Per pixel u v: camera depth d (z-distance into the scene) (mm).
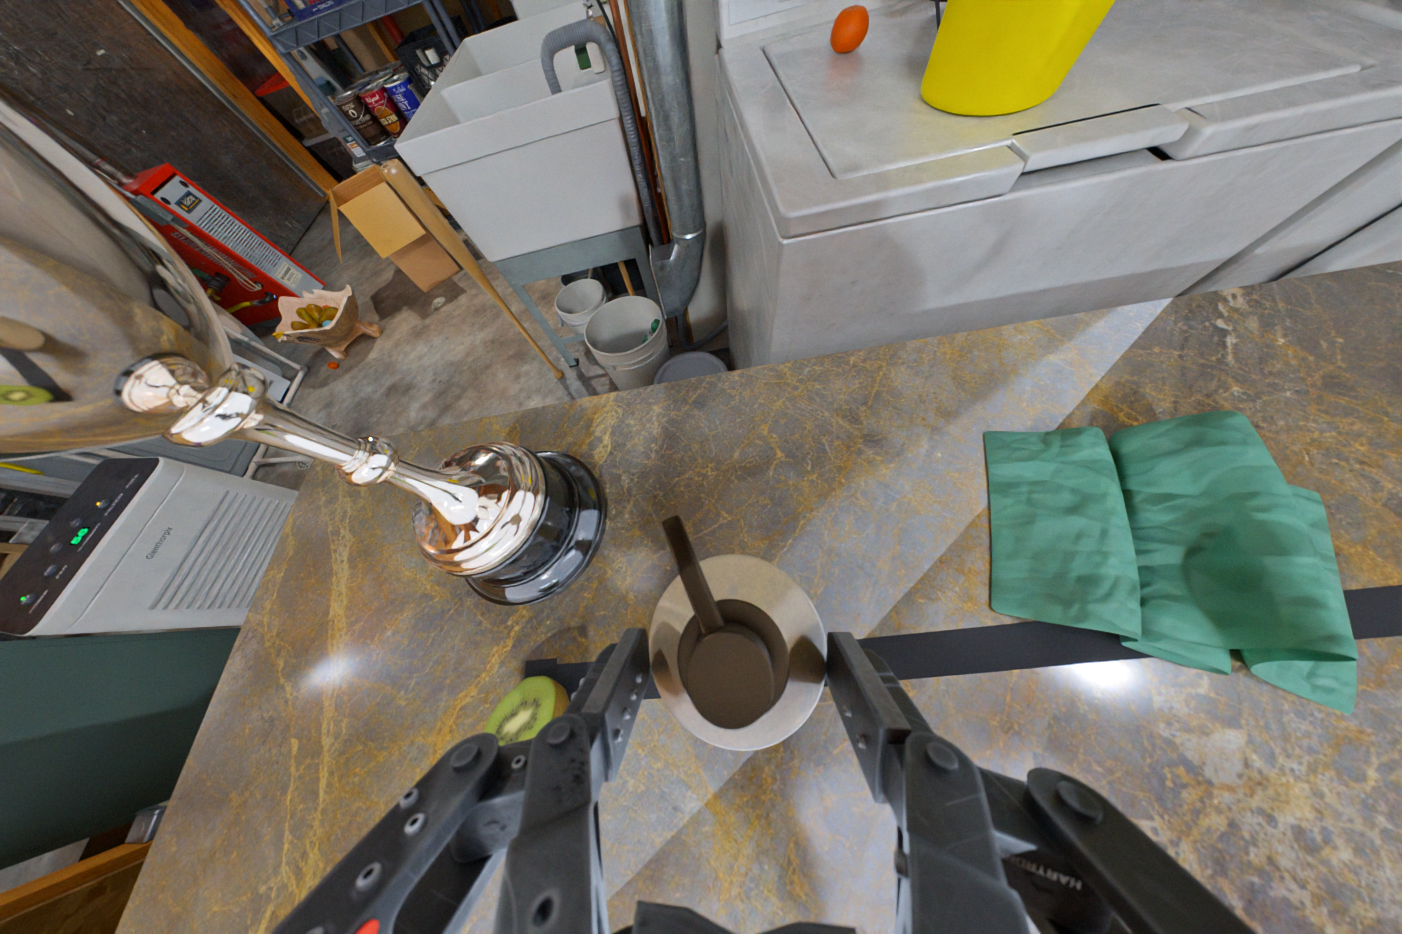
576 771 58
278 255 2008
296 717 244
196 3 2222
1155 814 157
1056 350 264
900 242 355
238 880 208
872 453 255
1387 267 247
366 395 1728
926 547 222
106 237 67
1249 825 150
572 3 1034
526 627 244
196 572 708
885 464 250
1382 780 149
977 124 327
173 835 225
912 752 58
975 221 339
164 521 668
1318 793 150
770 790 185
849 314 445
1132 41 346
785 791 184
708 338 1290
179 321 80
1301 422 214
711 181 845
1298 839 146
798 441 269
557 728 66
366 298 2134
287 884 203
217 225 1717
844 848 171
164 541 668
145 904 210
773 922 164
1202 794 157
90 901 493
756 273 497
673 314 1103
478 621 252
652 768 198
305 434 123
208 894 207
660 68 577
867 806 176
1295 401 220
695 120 730
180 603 687
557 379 1536
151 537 652
